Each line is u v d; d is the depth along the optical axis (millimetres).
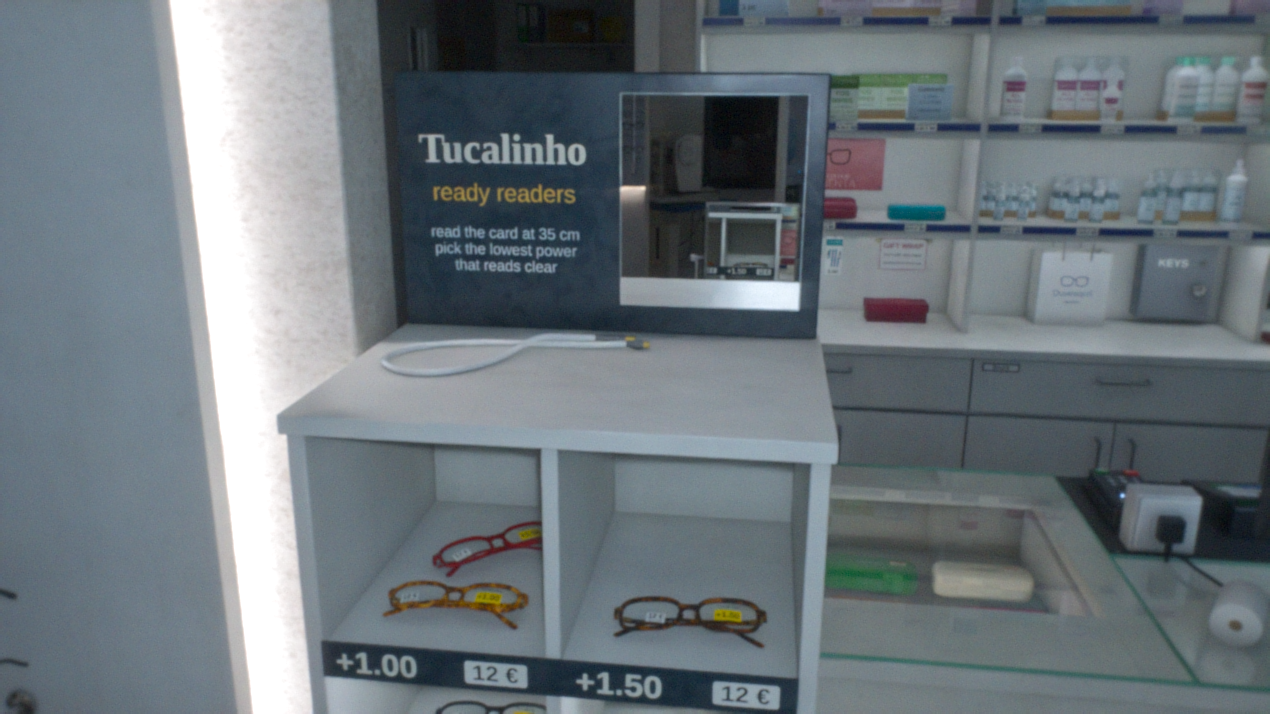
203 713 1090
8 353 999
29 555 1063
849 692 1313
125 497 1027
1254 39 2847
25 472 1035
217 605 1049
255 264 1034
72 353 990
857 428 2895
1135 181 2992
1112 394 2769
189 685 1082
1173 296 3000
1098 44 2904
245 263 1036
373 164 1070
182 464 1007
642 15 3053
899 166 3072
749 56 3043
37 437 1022
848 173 3095
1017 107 2785
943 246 3120
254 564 1135
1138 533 1533
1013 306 3141
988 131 2777
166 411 993
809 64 3026
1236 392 2723
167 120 912
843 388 2868
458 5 6307
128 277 959
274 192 1010
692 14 3044
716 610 904
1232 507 1592
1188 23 2637
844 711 1322
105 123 919
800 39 3010
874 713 1317
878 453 2907
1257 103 2700
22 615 1086
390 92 3687
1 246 968
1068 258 2971
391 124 3709
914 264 3145
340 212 1007
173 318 964
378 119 1079
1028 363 2777
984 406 2827
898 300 3082
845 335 2908
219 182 1015
